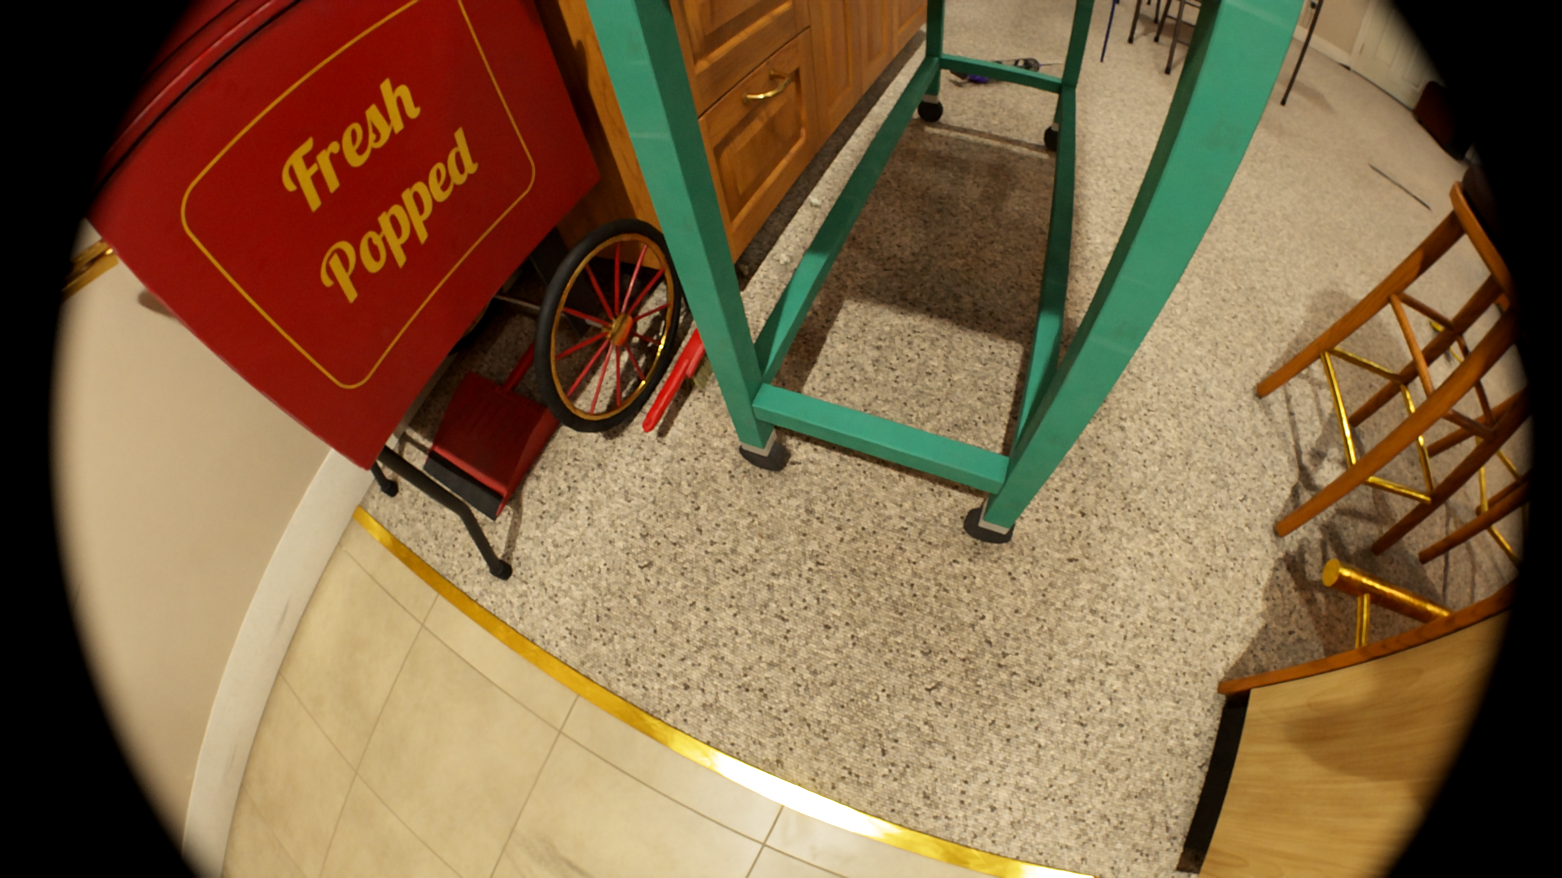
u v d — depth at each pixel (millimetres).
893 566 748
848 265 1041
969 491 790
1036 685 641
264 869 484
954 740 620
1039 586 707
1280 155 1227
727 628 727
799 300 728
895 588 732
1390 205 1112
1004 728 619
